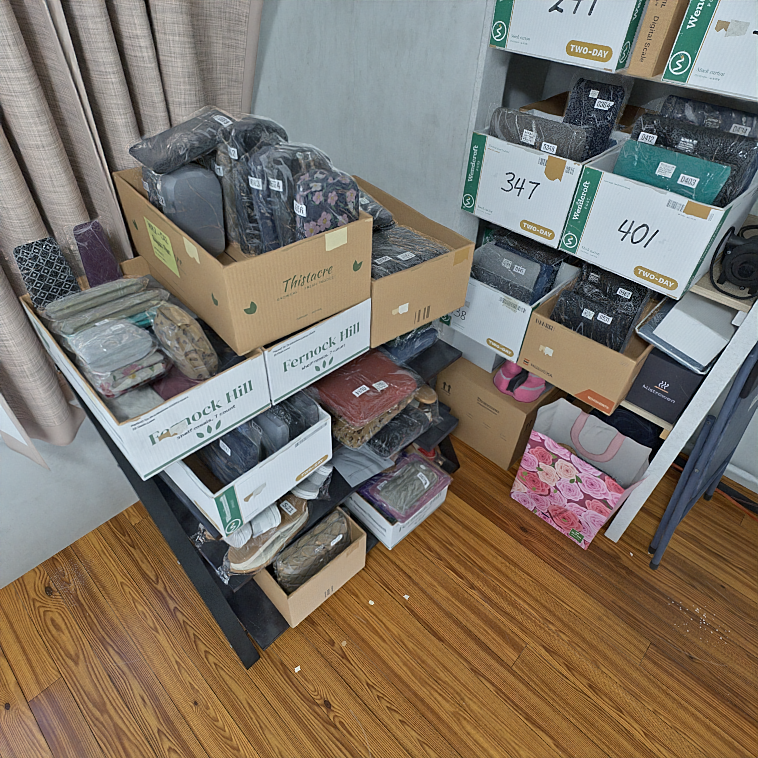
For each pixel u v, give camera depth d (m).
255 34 1.232
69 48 0.904
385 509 1.587
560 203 1.256
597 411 1.994
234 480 1.120
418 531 1.762
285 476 1.139
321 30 1.426
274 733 1.320
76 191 1.034
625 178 1.123
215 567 1.303
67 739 1.295
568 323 1.510
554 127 1.205
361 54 1.527
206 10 1.149
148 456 0.868
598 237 1.229
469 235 1.663
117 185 1.063
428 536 1.749
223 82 1.269
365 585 1.615
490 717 1.363
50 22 0.865
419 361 1.535
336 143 1.667
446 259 1.160
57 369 1.129
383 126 1.599
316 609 1.555
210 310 0.937
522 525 1.794
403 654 1.470
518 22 1.116
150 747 1.289
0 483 1.393
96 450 1.572
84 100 0.959
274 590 1.382
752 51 0.888
